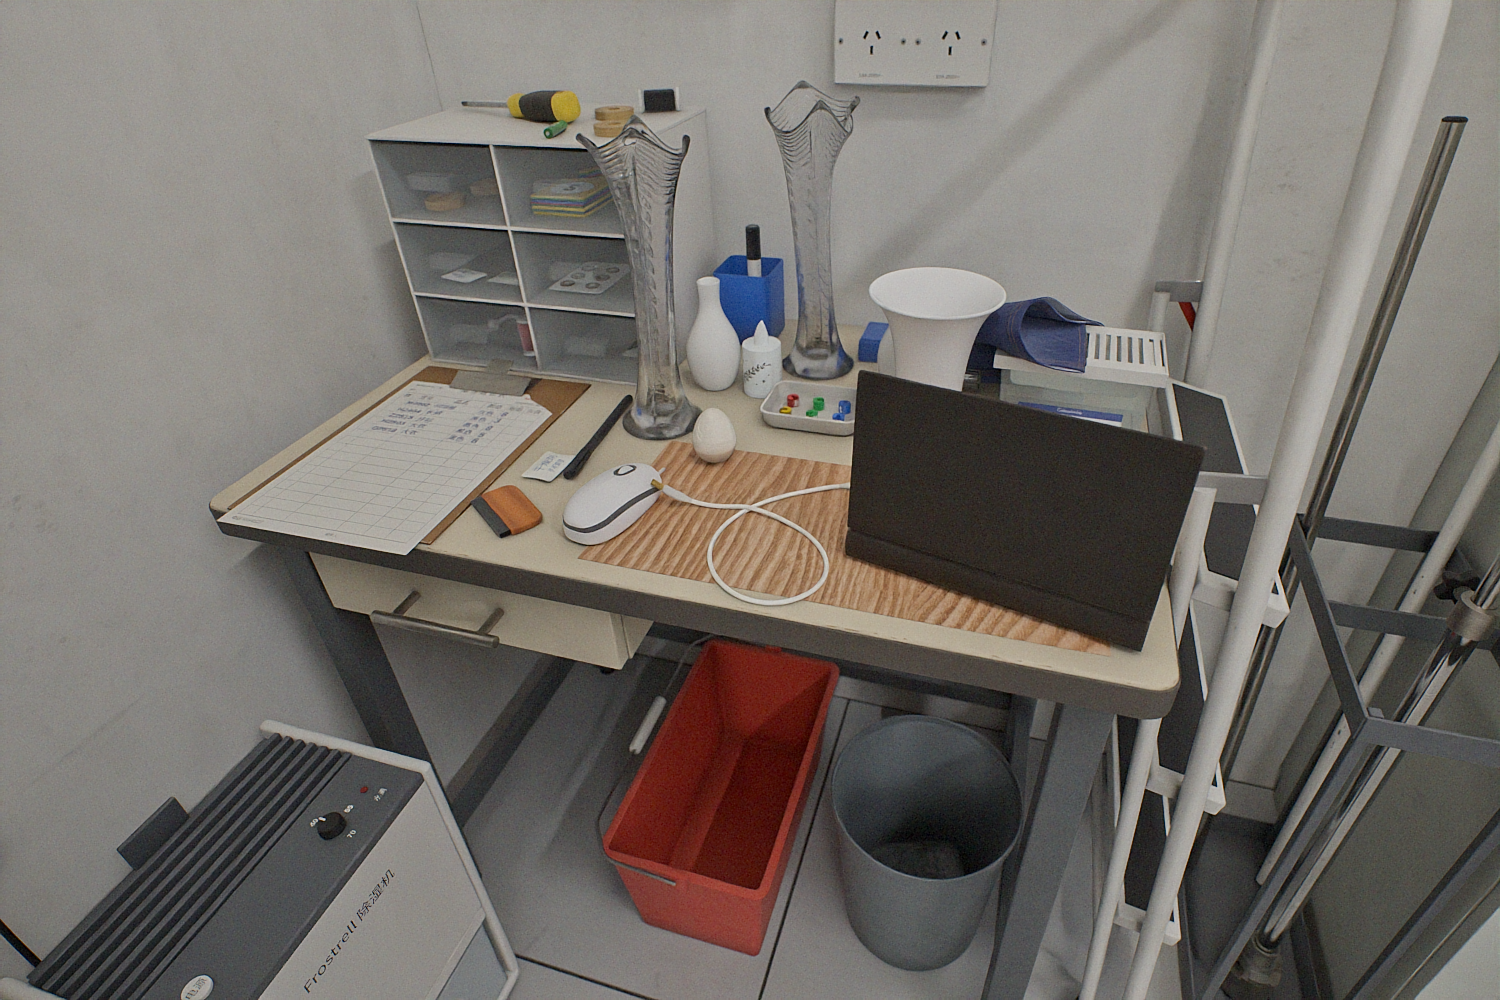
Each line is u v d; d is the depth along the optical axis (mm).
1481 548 886
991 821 1148
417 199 975
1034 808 742
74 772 777
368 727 1012
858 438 633
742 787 1395
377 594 829
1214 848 1283
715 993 1130
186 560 855
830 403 918
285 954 699
